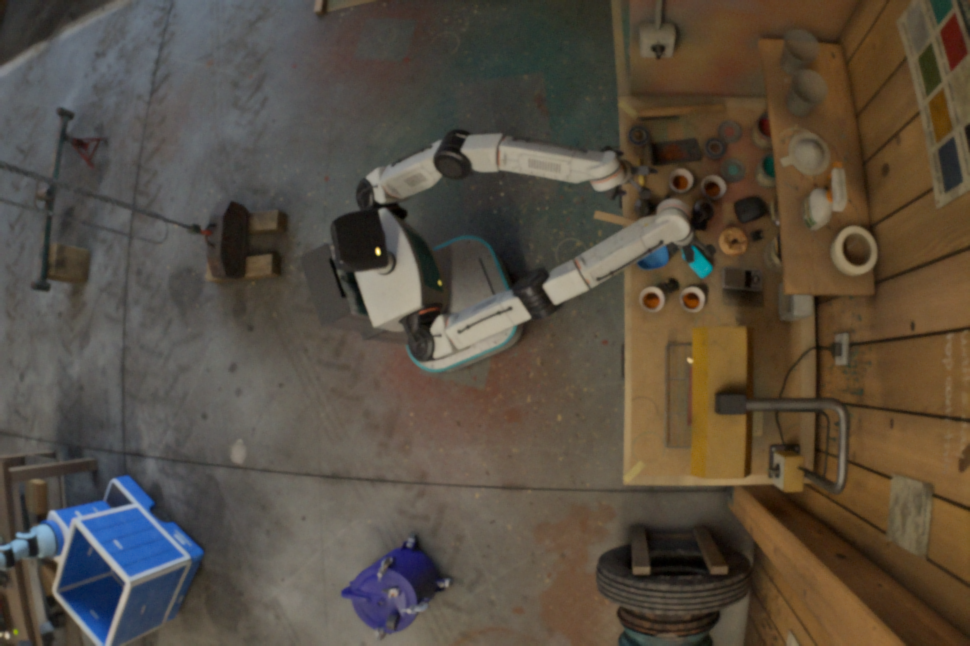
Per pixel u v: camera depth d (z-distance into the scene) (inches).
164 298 124.61
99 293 129.18
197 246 123.26
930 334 41.12
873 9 42.40
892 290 46.91
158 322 124.72
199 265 122.91
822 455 66.40
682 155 71.38
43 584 112.95
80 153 127.06
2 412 137.12
